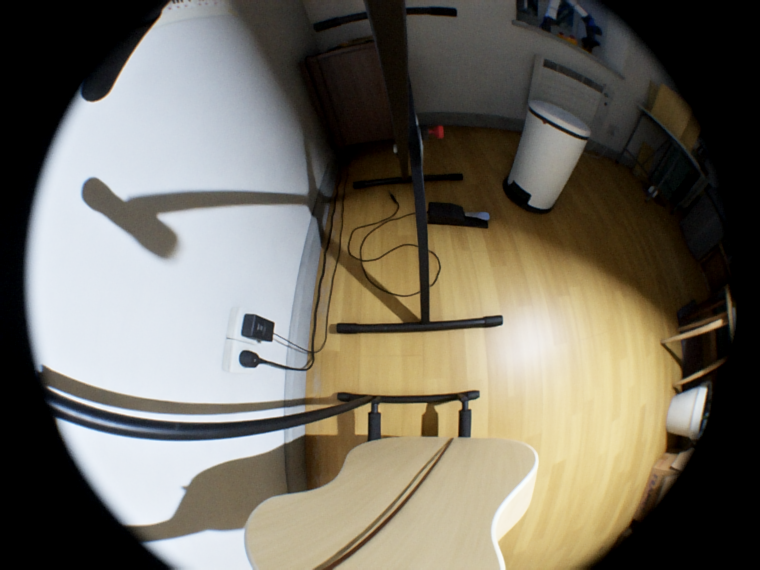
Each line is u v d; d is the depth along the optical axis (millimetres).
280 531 72
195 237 256
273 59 333
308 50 509
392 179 847
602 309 472
